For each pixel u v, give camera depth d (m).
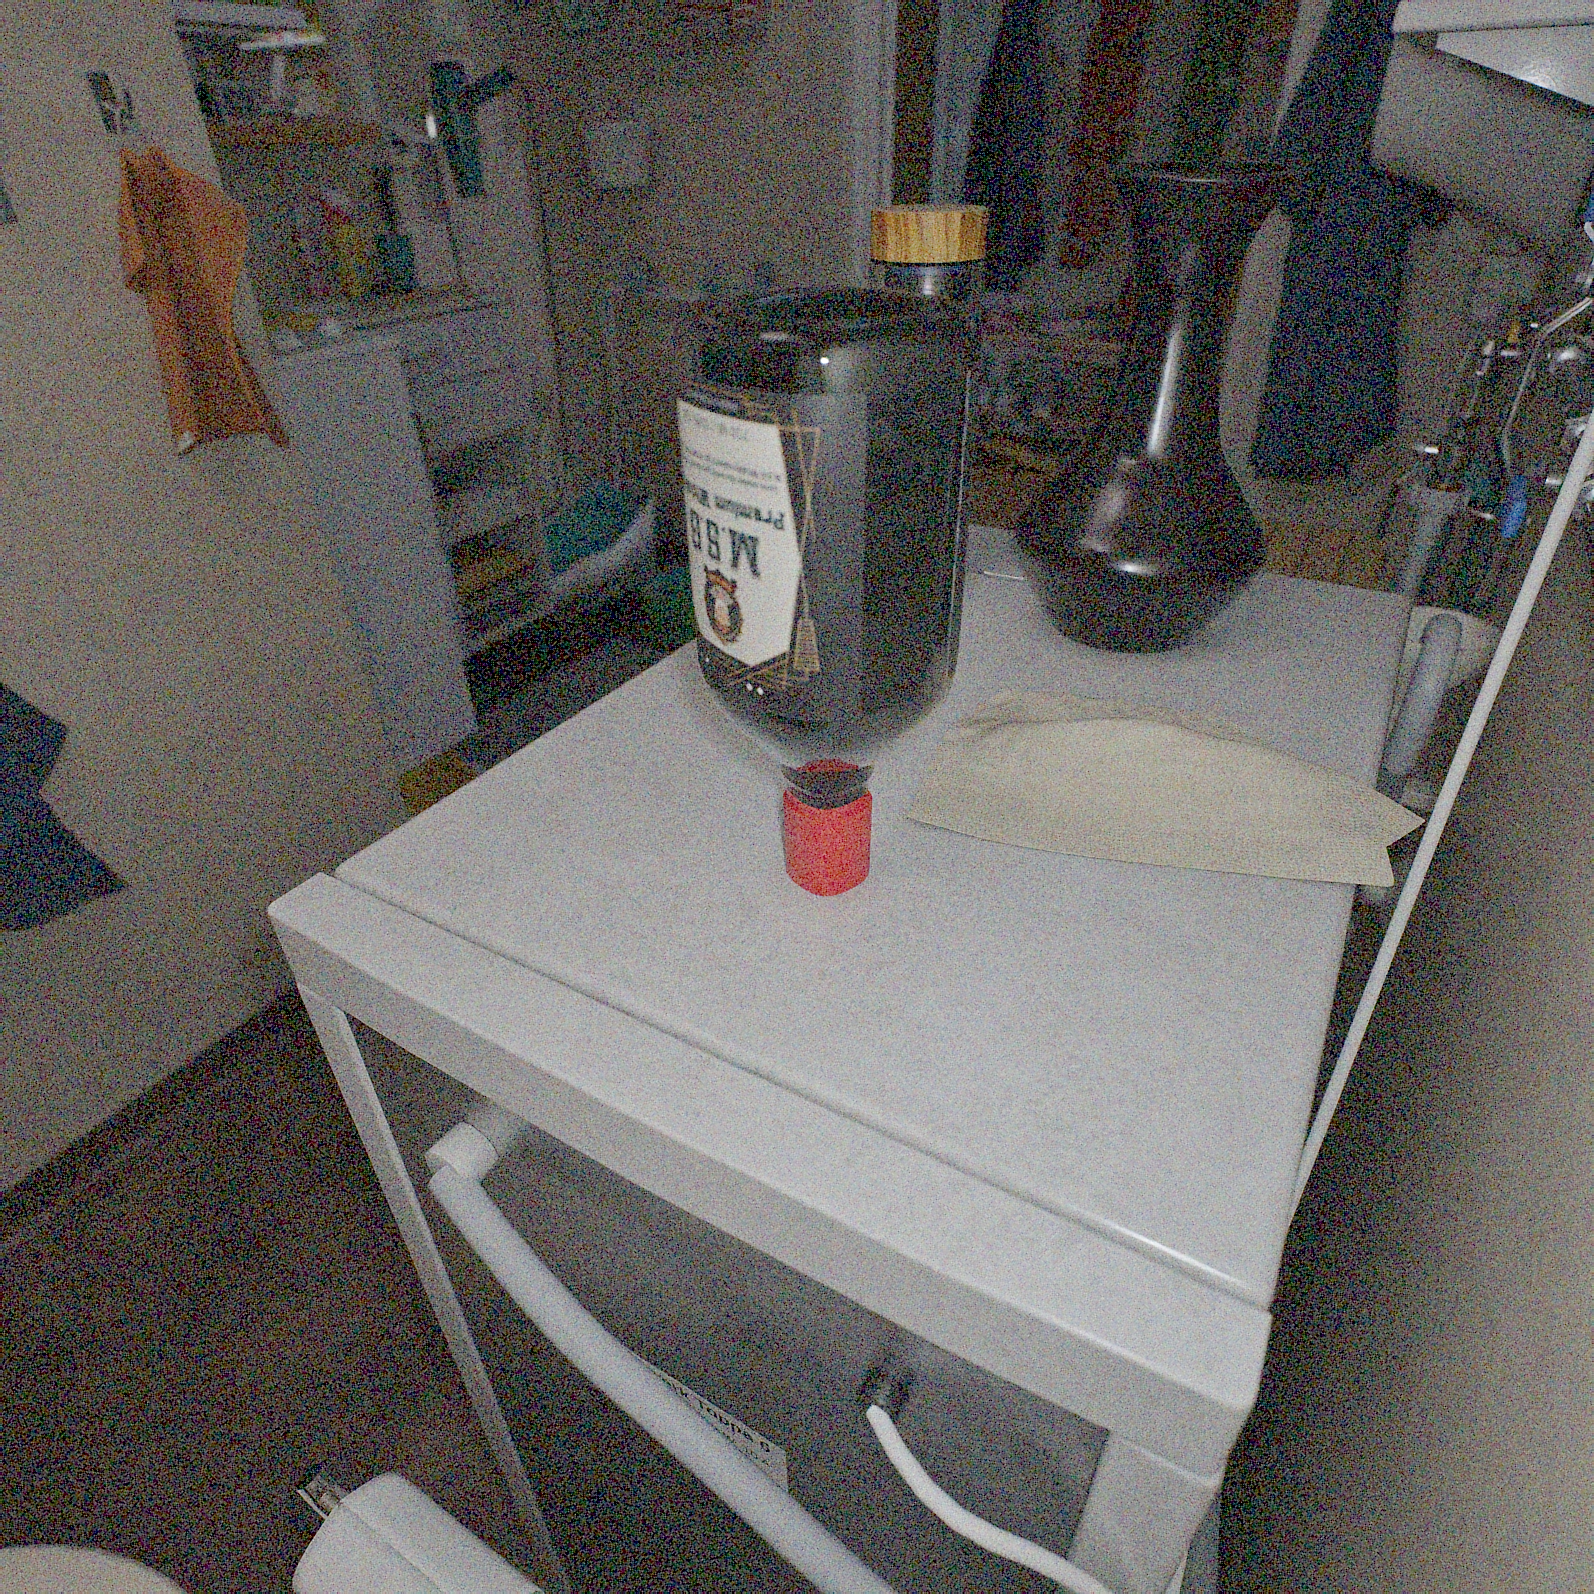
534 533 2.354
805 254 2.434
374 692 1.513
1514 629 0.417
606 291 2.577
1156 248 0.506
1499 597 0.926
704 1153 0.316
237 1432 1.039
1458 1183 0.454
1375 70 1.647
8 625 1.046
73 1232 1.234
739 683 0.345
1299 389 1.884
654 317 2.739
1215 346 0.531
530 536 2.366
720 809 0.474
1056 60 3.649
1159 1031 0.353
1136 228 0.509
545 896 0.421
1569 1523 0.257
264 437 1.225
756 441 0.290
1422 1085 0.593
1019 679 0.580
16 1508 0.985
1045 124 3.766
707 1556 0.564
